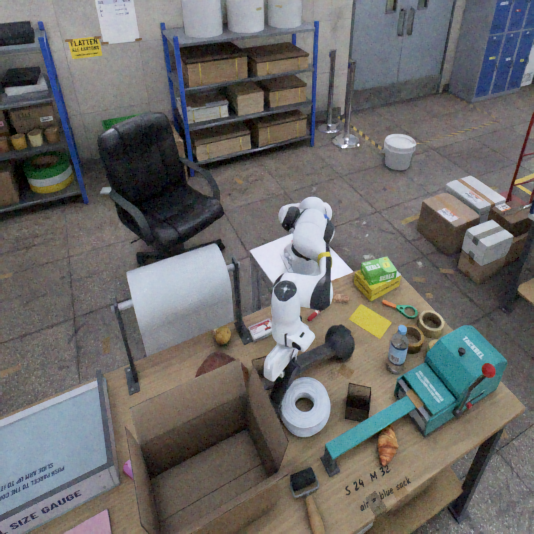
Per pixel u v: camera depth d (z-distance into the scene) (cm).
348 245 339.8
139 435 119.2
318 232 154.5
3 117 343.5
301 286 133.4
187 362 161.6
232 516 113.8
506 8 533.4
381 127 516.7
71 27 358.4
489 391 151.6
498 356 146.2
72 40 362.8
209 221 285.3
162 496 125.2
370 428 134.4
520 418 229.3
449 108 569.3
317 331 174.6
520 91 627.3
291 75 460.2
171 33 379.0
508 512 193.8
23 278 302.4
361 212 376.0
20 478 127.4
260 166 435.4
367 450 137.4
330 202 387.1
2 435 137.3
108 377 155.8
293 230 170.7
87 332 266.9
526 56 596.4
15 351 254.7
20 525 114.8
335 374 159.0
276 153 458.1
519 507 195.5
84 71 378.3
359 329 175.9
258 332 171.5
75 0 351.2
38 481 126.9
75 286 297.5
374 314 182.3
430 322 179.7
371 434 133.0
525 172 438.9
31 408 143.7
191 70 371.2
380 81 551.0
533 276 316.8
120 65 390.4
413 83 581.0
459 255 333.5
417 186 412.3
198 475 129.9
